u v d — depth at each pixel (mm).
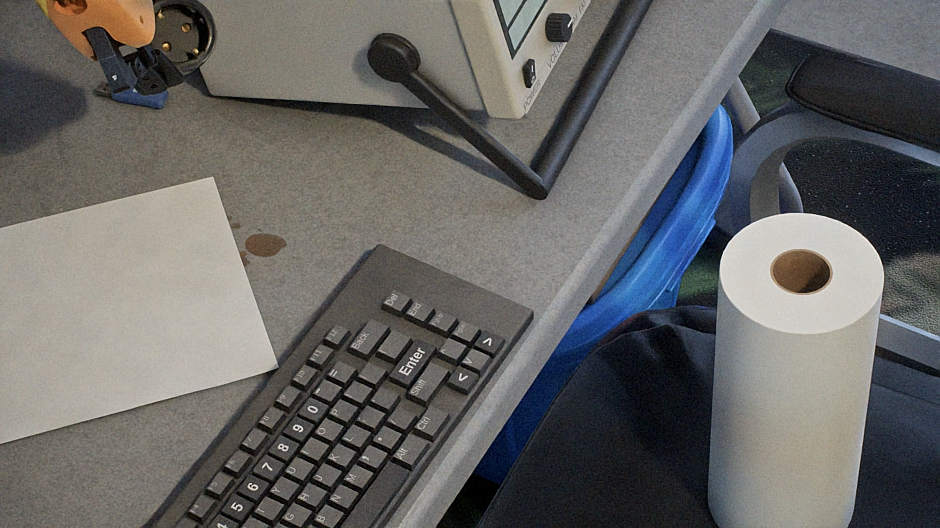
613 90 1834
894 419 1959
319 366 1616
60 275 1714
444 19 1672
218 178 1781
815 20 3009
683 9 1898
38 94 1855
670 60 1856
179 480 1579
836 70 1922
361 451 1570
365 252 1721
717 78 1848
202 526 1529
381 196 1761
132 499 1569
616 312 2226
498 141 1731
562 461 1943
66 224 1751
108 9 1443
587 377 2015
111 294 1699
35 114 1838
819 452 1753
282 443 1569
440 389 1610
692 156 2374
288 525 1528
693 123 1825
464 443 1596
